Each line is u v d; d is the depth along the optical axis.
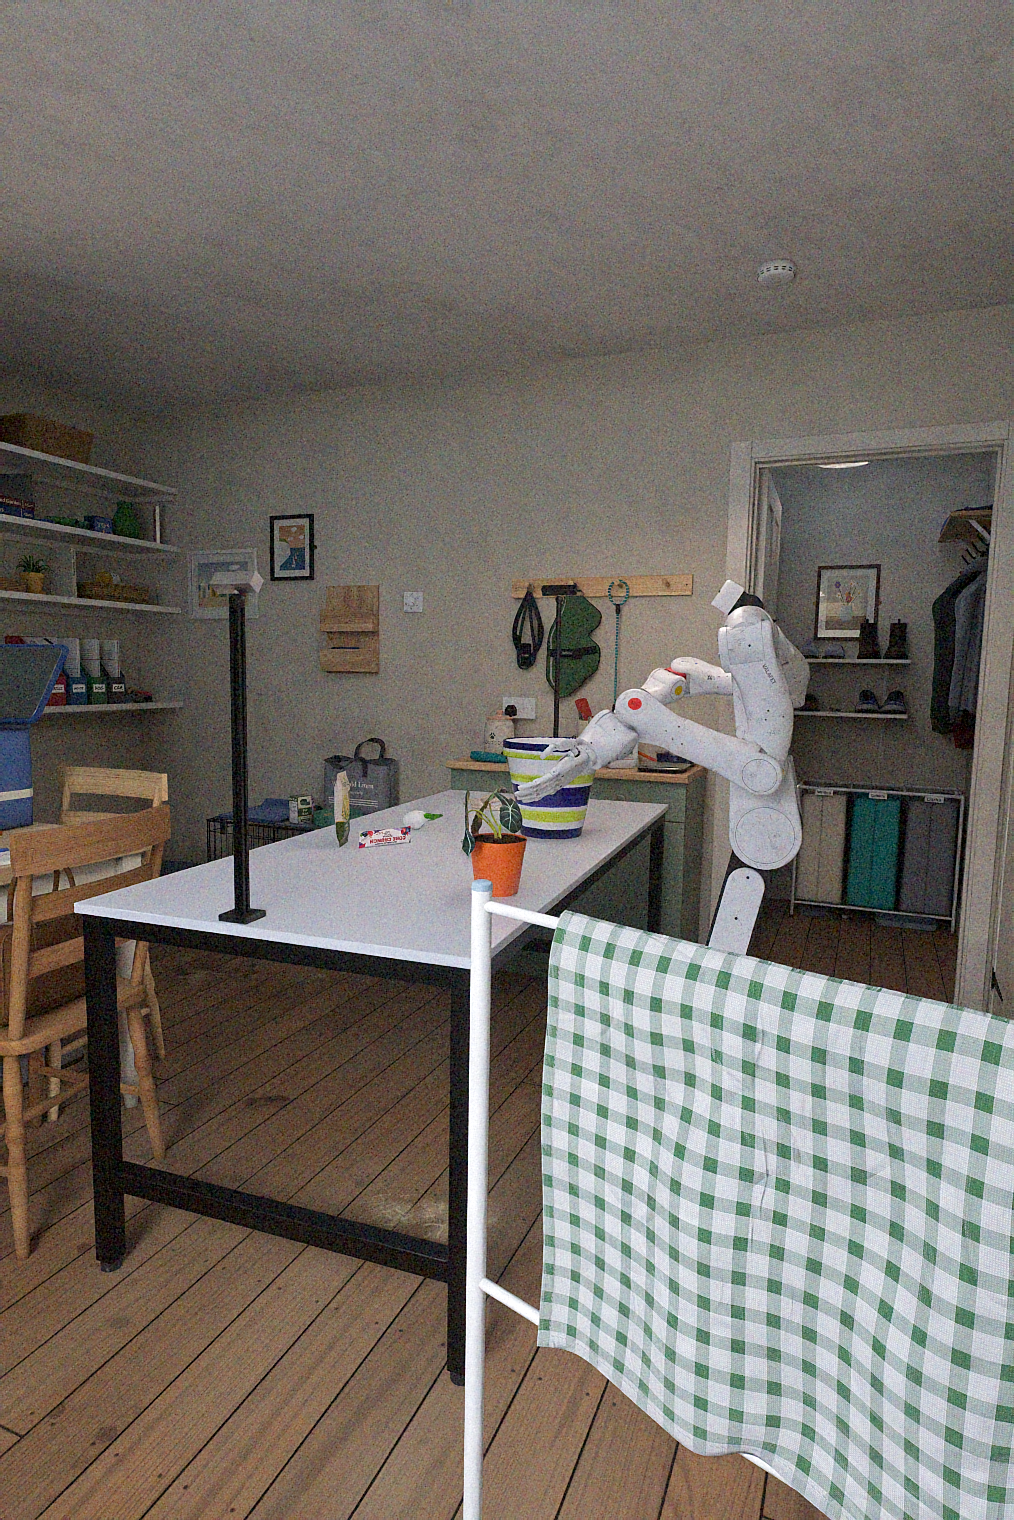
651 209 2.366
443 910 1.654
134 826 1.908
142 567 4.477
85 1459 1.335
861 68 1.803
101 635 4.329
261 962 3.589
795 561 4.570
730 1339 0.530
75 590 3.862
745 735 1.959
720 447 3.325
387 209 2.390
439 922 1.575
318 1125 2.320
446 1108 2.421
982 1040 0.437
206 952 3.702
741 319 3.088
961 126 1.987
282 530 4.119
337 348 3.436
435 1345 1.572
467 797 1.759
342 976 3.443
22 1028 1.765
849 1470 0.500
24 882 1.686
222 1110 2.389
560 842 2.331
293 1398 1.453
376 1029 2.943
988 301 2.906
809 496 4.513
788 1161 0.506
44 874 2.052
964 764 4.359
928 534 4.320
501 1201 2.002
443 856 2.131
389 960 1.446
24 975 1.736
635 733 1.883
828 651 4.282
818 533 4.514
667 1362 0.554
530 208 2.372
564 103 1.931
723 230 2.471
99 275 2.827
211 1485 1.296
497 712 3.667
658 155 2.119
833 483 4.463
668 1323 0.552
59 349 3.500
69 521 3.813
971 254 2.586
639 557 3.486
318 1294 1.695
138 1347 1.555
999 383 2.956
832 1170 0.494
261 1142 2.232
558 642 3.070
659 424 3.404
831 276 2.744
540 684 3.702
